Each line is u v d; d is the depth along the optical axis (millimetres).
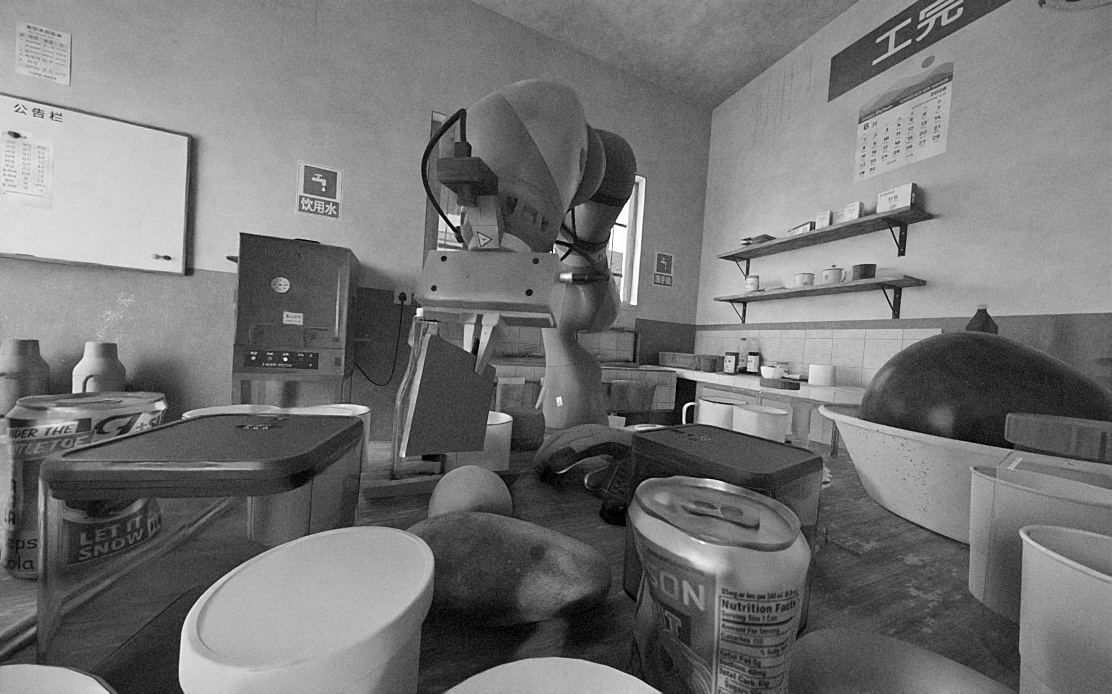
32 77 1419
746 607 115
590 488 419
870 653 181
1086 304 1213
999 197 1409
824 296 1991
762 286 2350
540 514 359
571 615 228
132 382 1576
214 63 1635
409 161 1981
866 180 1834
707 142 2842
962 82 1525
